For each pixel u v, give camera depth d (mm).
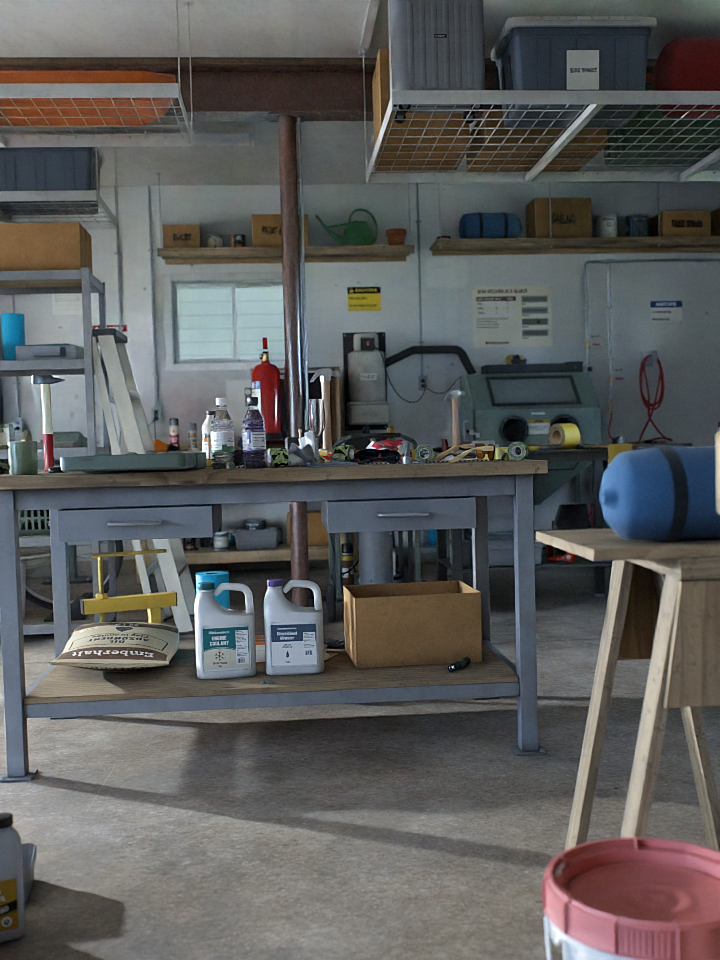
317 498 3017
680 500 1765
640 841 1699
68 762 3116
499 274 7923
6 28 4751
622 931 1415
